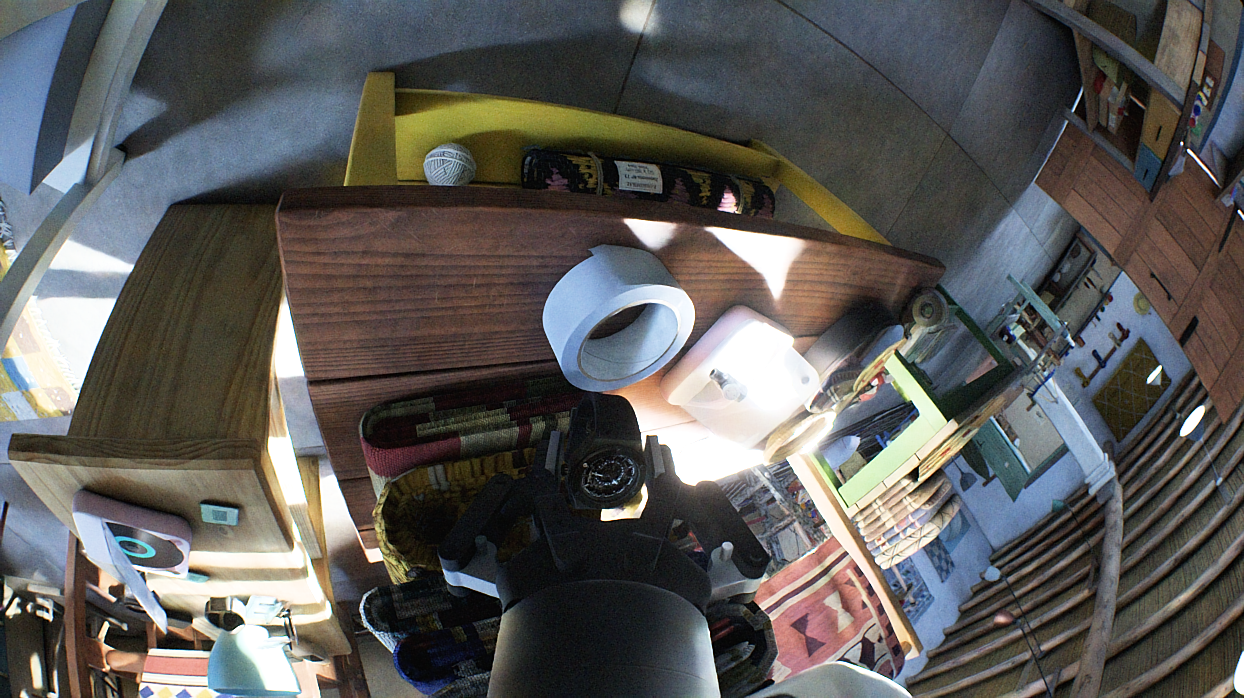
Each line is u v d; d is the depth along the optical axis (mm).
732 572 165
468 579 160
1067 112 1303
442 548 162
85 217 391
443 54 571
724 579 161
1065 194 1577
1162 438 2069
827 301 516
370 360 302
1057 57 1011
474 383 368
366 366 305
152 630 1107
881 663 598
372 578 1964
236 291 462
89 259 439
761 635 264
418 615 248
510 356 362
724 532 177
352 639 1958
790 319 508
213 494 269
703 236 347
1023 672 1801
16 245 286
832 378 581
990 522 5318
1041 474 4538
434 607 251
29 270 187
